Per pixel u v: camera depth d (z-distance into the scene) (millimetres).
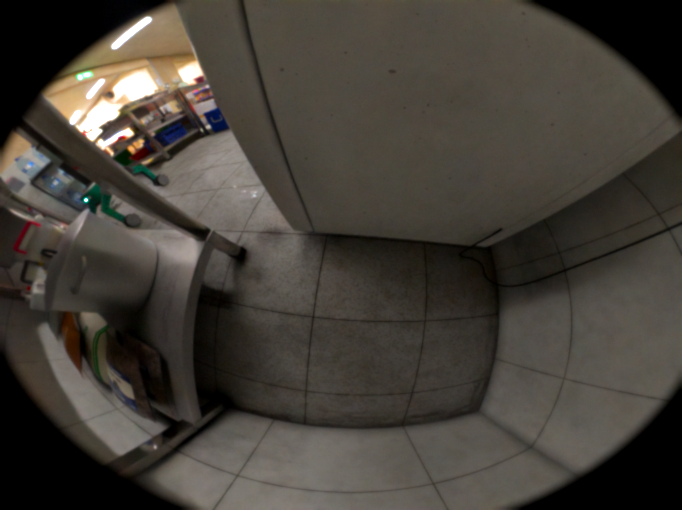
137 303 190
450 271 454
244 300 398
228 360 309
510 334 309
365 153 167
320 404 265
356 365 333
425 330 377
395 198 259
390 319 393
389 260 466
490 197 208
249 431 137
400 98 83
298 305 403
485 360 319
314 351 348
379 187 234
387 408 260
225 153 786
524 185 156
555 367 122
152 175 541
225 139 947
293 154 170
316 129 130
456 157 148
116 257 145
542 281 263
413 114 101
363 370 326
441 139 126
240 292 408
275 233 493
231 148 820
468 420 181
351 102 94
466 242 411
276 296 410
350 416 245
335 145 155
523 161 116
